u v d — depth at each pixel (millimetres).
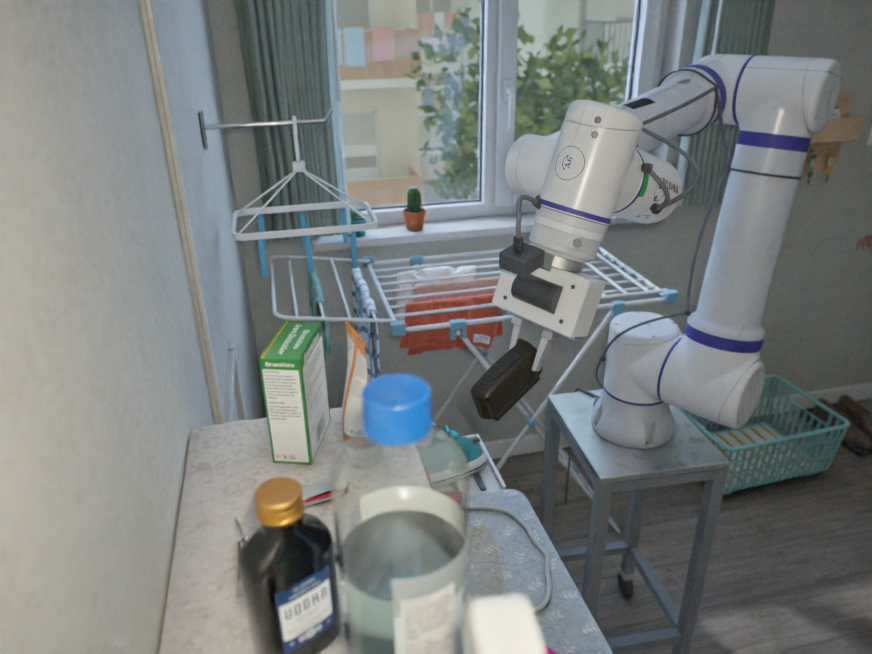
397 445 345
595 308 926
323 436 741
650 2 2309
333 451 717
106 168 523
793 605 2152
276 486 447
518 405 2072
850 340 3080
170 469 635
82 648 353
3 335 300
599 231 892
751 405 1481
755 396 1483
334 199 2191
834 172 2682
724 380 1427
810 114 1254
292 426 677
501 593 1048
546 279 922
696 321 1455
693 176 2473
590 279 890
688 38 2316
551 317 918
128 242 570
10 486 290
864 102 2582
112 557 423
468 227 2402
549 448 1890
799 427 2839
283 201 2158
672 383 1498
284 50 1971
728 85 1327
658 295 2729
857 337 3082
